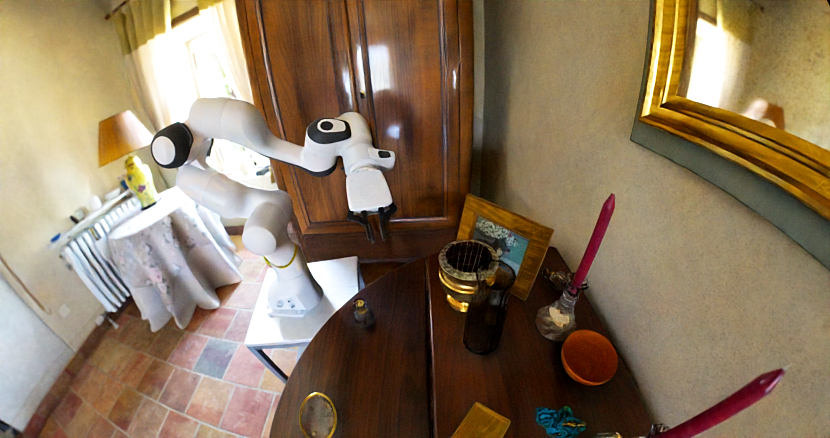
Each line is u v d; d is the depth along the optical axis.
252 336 0.689
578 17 0.472
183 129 0.427
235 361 1.113
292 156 0.630
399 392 0.410
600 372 0.365
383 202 0.567
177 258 1.223
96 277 1.037
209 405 0.874
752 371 0.132
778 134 0.103
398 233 1.478
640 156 0.387
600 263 0.544
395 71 1.000
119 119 0.939
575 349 0.423
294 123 1.126
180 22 1.118
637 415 0.287
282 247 0.631
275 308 0.779
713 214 0.232
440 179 1.294
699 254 0.259
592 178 0.565
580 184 0.624
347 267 0.963
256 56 0.918
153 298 1.204
